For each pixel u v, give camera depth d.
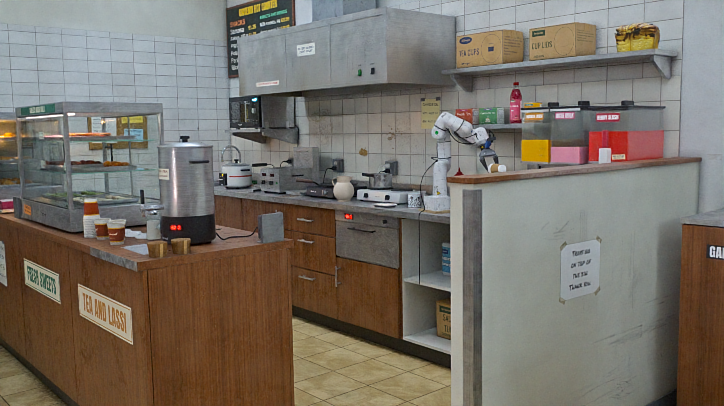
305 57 4.669
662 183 3.105
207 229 2.938
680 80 3.377
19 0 5.401
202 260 2.755
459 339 2.339
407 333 4.203
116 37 5.916
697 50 3.311
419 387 3.670
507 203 2.365
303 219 4.767
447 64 4.408
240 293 2.881
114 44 5.908
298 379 3.818
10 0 5.359
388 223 4.167
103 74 5.864
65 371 3.428
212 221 2.969
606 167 2.759
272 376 3.016
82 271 3.113
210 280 2.784
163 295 2.655
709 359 2.957
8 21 5.359
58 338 3.474
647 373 3.131
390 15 4.057
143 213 2.852
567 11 3.822
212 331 2.806
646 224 3.031
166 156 2.867
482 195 2.274
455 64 4.458
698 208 3.367
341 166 5.403
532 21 4.000
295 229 4.923
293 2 5.733
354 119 5.275
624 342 2.971
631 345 3.014
